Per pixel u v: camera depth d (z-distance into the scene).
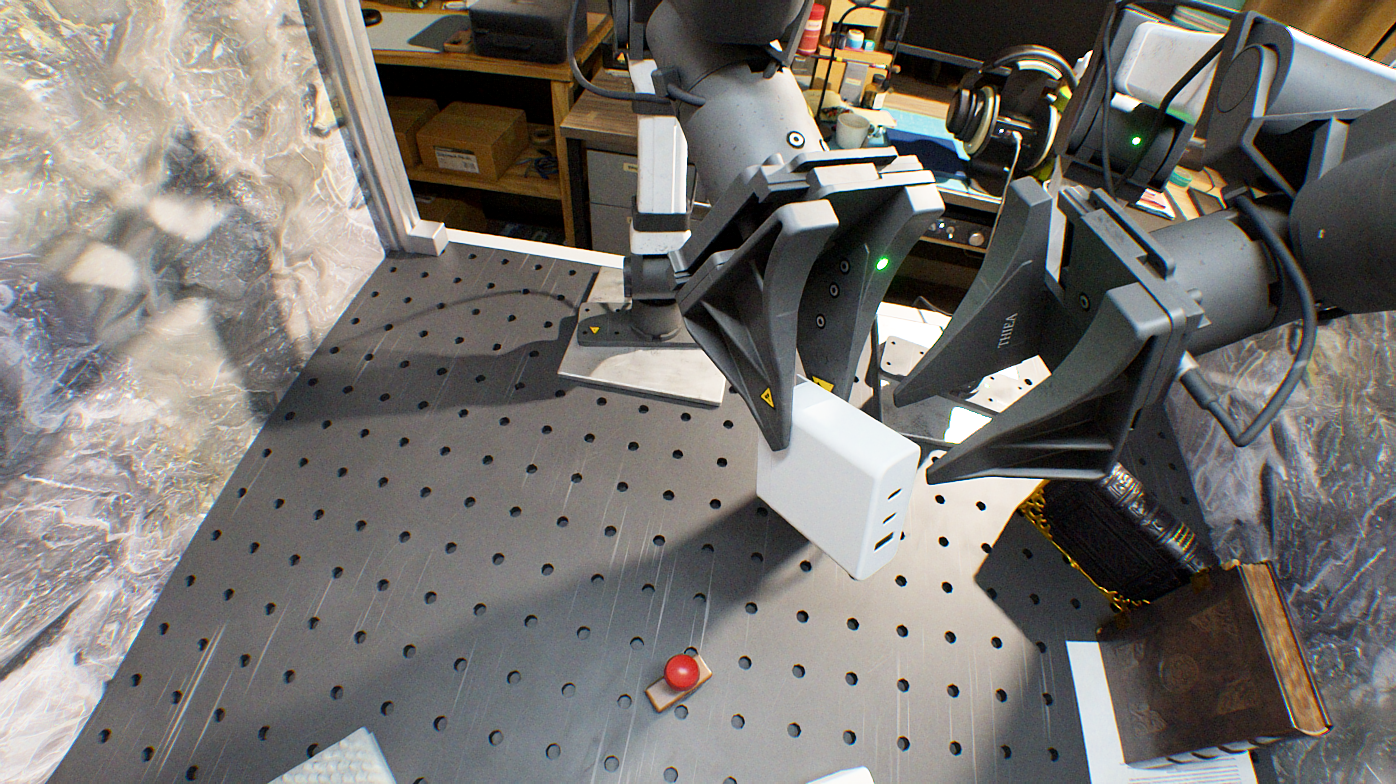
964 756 0.480
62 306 0.358
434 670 0.486
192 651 0.457
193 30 0.419
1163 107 0.296
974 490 0.662
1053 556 0.616
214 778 0.397
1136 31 0.371
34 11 0.298
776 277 0.210
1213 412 0.190
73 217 0.355
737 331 0.257
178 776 0.391
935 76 1.445
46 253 0.339
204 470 0.534
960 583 0.588
